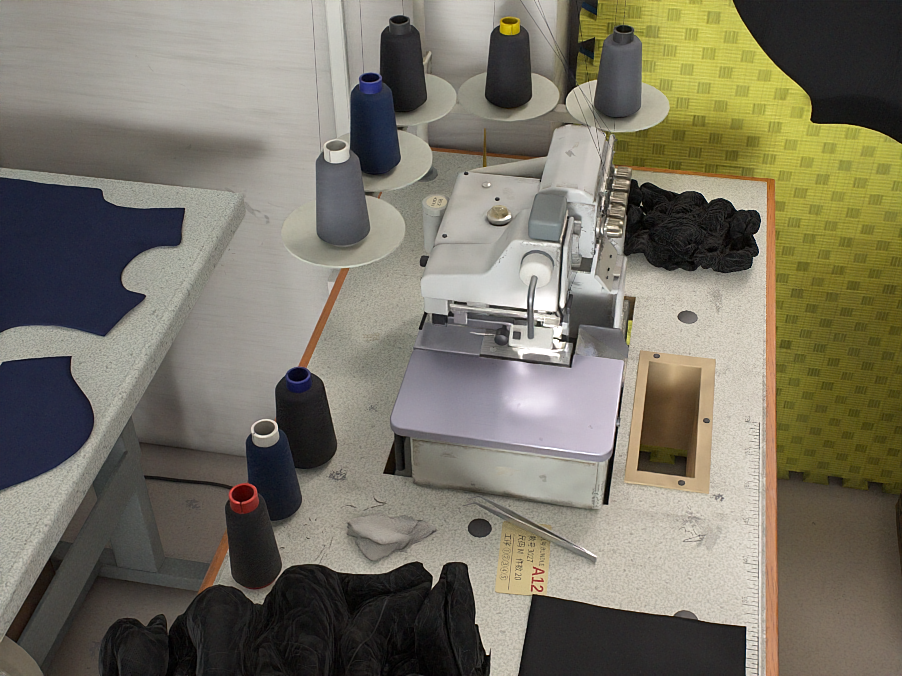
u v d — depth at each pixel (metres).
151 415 2.331
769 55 1.682
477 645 0.947
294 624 0.950
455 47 1.695
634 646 1.115
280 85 1.792
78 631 2.057
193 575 2.086
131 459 1.913
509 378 1.269
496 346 1.308
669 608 1.151
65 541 2.207
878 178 1.847
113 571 2.110
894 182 1.846
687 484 1.266
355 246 1.312
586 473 1.207
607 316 1.405
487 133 1.774
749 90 1.795
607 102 1.565
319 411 1.249
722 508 1.244
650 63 1.799
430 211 1.384
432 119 1.494
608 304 1.394
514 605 1.156
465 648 0.936
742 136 1.846
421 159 1.435
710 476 1.278
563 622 1.136
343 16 1.689
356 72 1.752
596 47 1.799
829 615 2.057
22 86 1.888
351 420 1.350
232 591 0.953
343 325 1.476
